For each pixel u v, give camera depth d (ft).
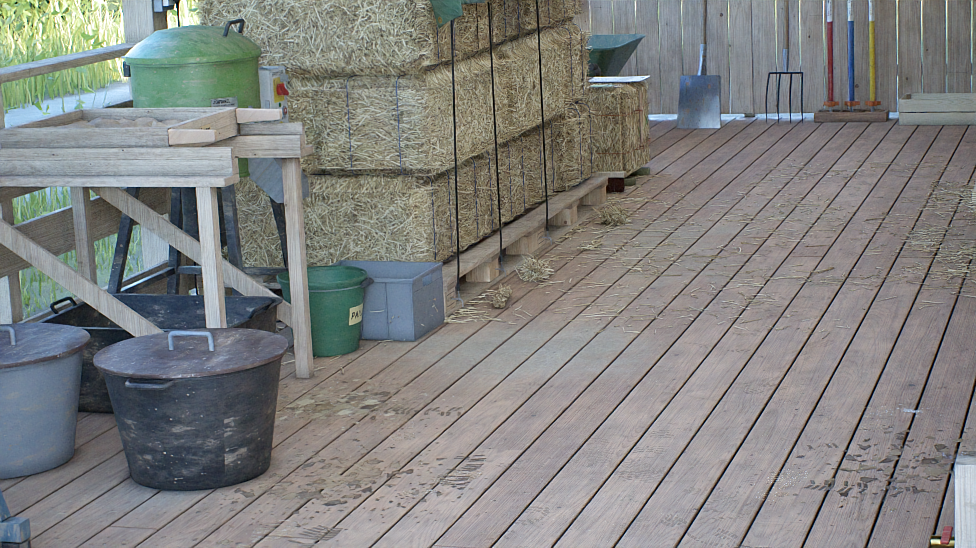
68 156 19.460
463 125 24.589
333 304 21.998
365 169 23.885
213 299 19.091
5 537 16.103
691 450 18.007
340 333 22.144
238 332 18.495
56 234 21.679
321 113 23.973
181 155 19.095
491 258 25.367
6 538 16.102
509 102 26.558
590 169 30.481
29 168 19.616
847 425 18.564
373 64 23.460
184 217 22.523
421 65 23.363
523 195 27.813
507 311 24.017
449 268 24.417
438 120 23.638
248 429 17.545
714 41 40.562
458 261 23.800
